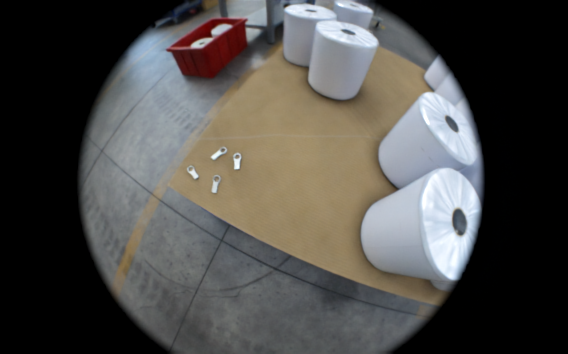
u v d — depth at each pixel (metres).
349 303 0.629
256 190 0.422
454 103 0.436
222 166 0.444
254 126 0.490
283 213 0.403
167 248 0.705
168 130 0.947
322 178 0.434
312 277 0.677
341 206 0.409
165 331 0.550
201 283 0.657
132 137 0.940
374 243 0.309
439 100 0.275
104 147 0.927
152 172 0.845
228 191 0.420
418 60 1.390
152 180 0.827
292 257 0.709
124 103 1.083
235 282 0.666
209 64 1.001
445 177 0.205
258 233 0.387
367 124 0.501
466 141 0.239
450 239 0.173
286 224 0.394
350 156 0.458
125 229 0.723
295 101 0.528
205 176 0.434
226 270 0.683
